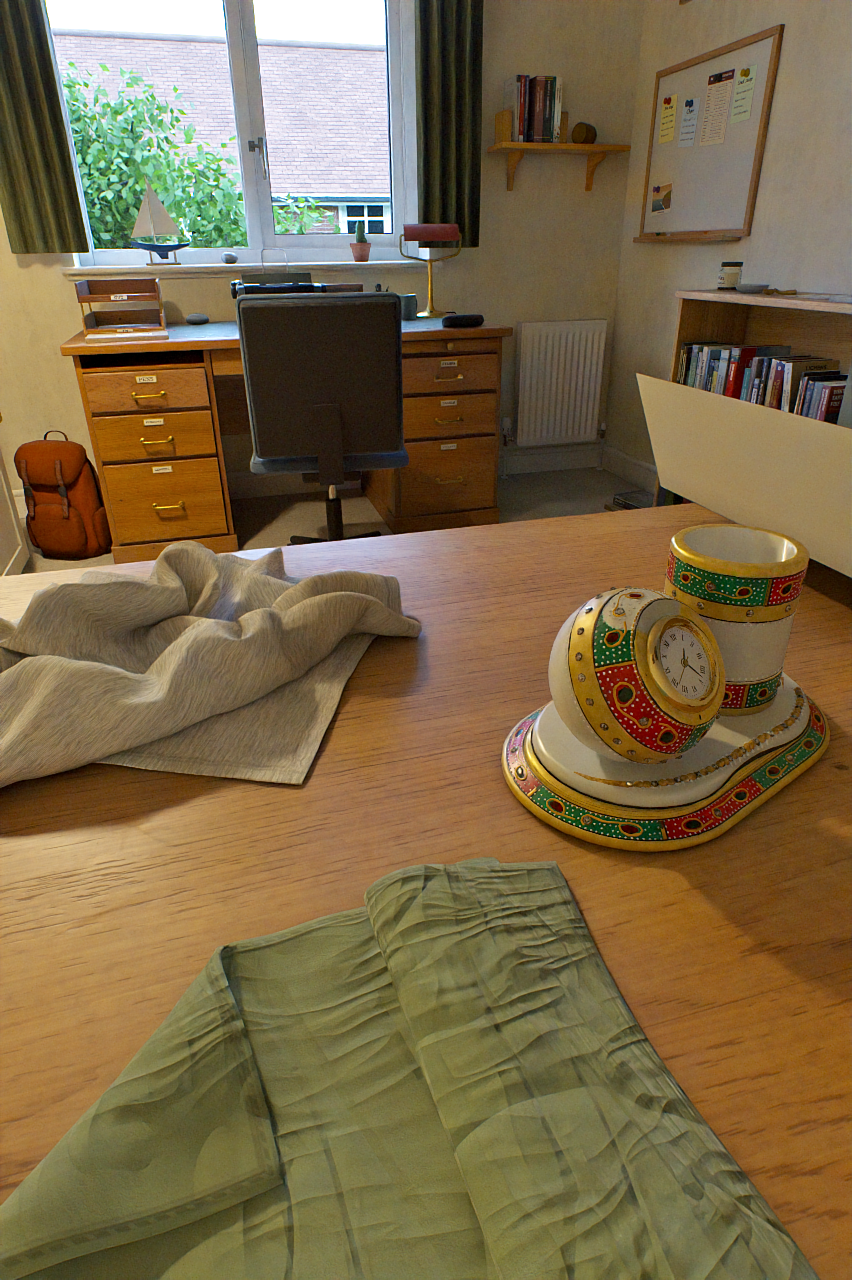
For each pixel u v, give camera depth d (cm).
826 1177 17.5
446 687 37.2
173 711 32.3
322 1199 17.1
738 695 31.1
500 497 335.5
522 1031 19.0
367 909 22.9
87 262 298.5
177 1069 18.8
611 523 59.0
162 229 292.7
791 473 41.2
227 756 32.0
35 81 252.3
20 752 29.7
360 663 39.5
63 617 36.3
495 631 42.6
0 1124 18.8
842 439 36.3
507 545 54.9
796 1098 19.1
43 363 295.4
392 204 321.8
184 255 306.4
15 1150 18.2
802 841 27.3
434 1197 17.1
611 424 365.8
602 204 326.2
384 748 32.7
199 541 272.0
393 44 295.6
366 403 206.0
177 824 28.5
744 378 229.0
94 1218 16.0
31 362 294.2
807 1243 16.3
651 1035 20.7
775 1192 17.2
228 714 34.9
